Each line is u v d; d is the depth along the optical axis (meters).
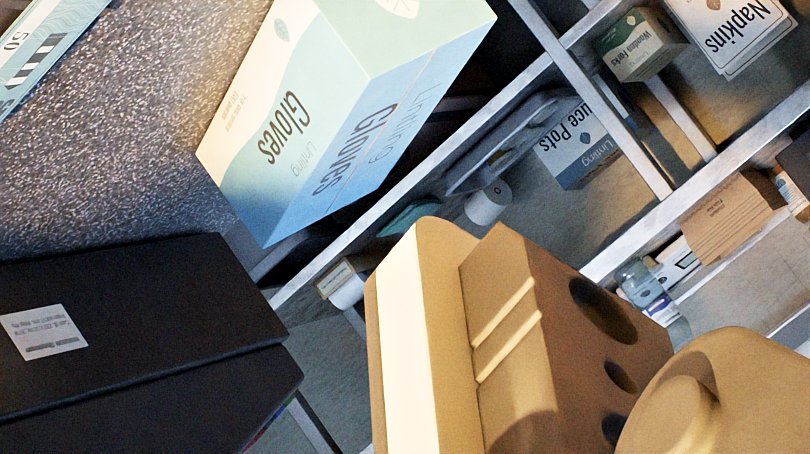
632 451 0.088
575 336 0.121
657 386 0.092
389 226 3.469
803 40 3.559
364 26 1.074
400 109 1.153
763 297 3.632
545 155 3.587
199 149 1.242
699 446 0.085
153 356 1.244
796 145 3.081
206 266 1.382
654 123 3.699
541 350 0.116
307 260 3.813
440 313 0.127
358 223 3.418
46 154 1.079
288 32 1.101
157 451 1.183
